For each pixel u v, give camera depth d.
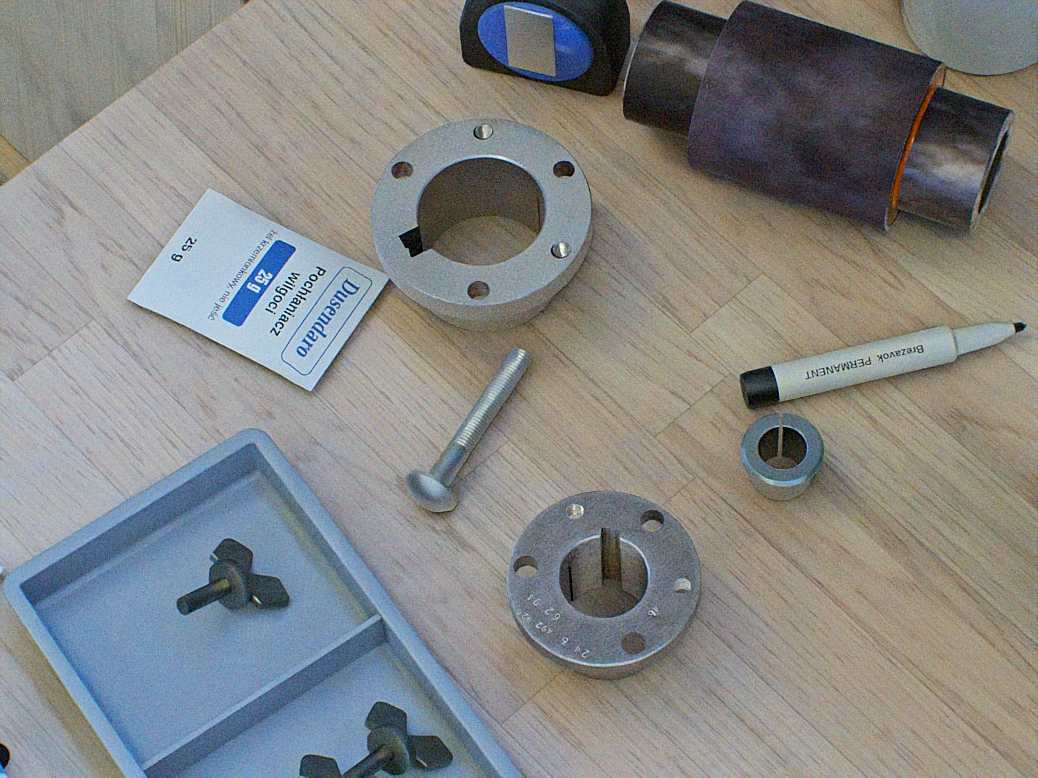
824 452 1.209
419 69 1.310
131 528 1.185
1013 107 1.286
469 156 1.229
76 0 2.001
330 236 1.270
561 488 1.206
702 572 1.185
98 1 1.973
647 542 1.138
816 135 1.207
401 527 1.201
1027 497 1.194
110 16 1.972
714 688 1.160
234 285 1.246
